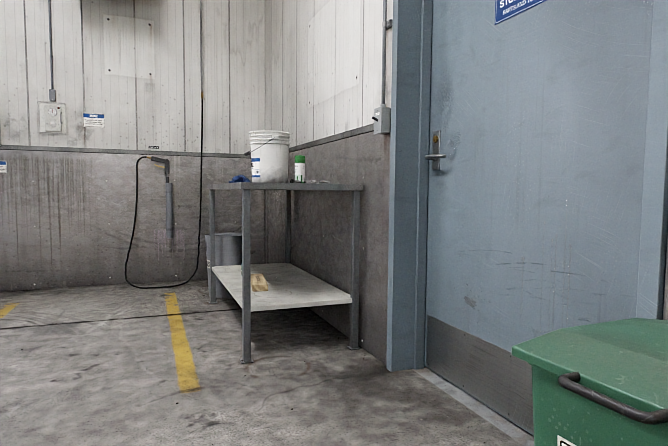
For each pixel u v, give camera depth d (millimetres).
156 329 2935
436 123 2201
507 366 1788
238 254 3801
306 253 3517
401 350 2294
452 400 1978
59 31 3990
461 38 2017
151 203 4346
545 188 1605
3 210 3931
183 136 4408
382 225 2366
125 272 4160
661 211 1068
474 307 1966
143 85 4254
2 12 3837
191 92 4408
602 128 1401
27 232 4004
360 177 2602
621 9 1340
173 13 4305
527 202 1682
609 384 616
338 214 2912
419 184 2249
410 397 2002
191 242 4500
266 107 4612
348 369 2308
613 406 565
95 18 4081
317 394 2022
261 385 2109
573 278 1505
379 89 2372
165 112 4337
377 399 1979
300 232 3647
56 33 3983
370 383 2143
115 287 4171
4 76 3871
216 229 4577
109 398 1966
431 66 2232
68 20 4008
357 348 2599
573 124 1496
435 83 2204
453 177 2086
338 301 2557
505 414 1803
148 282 4383
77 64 4054
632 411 545
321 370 2292
